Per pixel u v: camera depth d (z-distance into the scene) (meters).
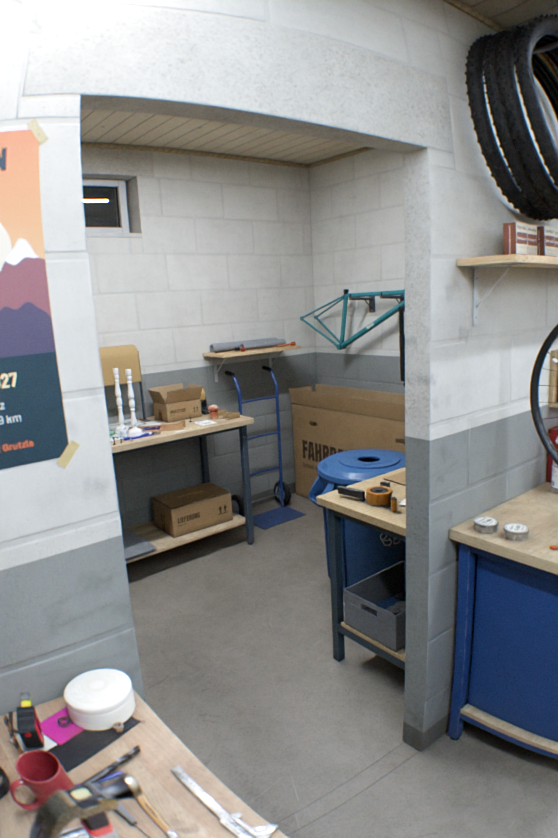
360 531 3.036
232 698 2.403
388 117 1.442
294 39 1.222
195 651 2.755
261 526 4.227
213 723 2.252
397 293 3.865
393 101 1.445
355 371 4.521
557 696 1.704
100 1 0.919
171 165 3.803
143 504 4.044
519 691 1.830
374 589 2.627
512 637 1.828
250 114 1.210
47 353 1.006
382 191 3.989
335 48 1.300
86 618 1.125
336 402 4.260
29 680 1.062
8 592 1.019
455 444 1.832
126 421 3.726
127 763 0.914
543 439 1.885
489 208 1.771
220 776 1.957
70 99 0.948
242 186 4.171
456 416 1.812
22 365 0.982
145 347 3.882
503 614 1.844
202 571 3.583
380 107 1.419
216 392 4.290
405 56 1.454
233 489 4.518
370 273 4.217
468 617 1.925
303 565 3.587
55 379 1.021
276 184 4.354
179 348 4.042
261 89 1.194
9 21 0.829
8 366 0.967
